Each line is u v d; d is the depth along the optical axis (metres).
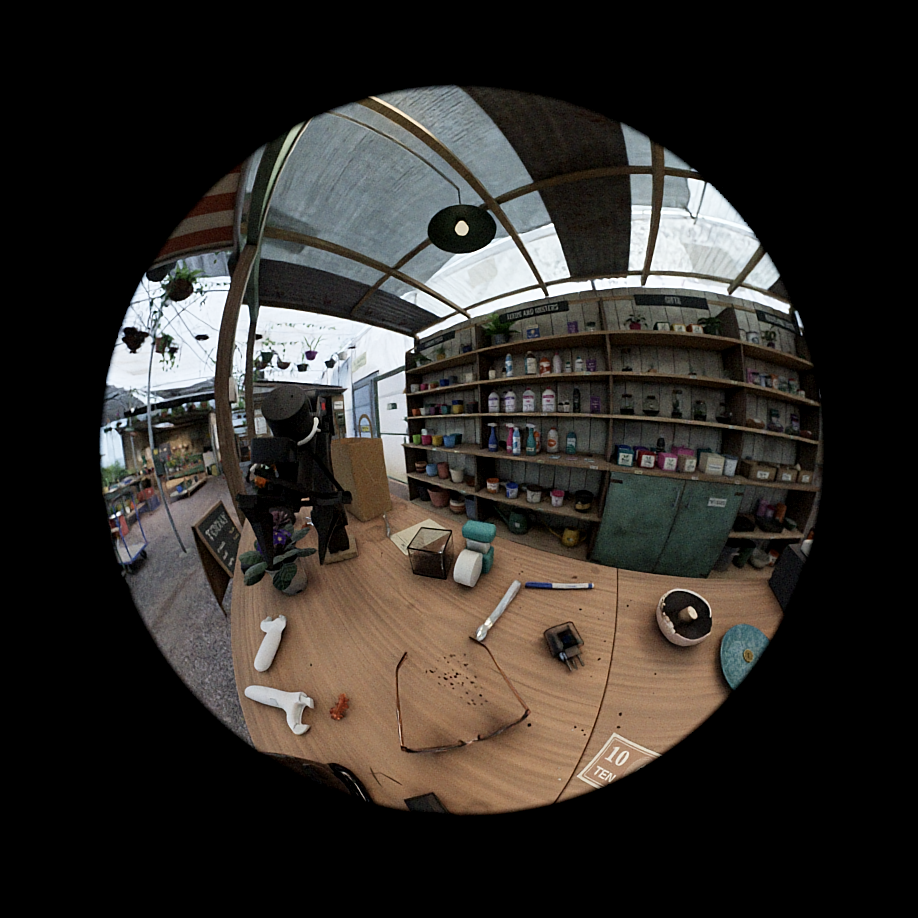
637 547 0.912
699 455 0.774
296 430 0.187
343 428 4.676
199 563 0.626
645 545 0.874
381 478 0.606
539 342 1.312
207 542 0.455
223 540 0.621
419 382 2.476
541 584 0.293
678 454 0.798
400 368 2.846
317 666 0.120
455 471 2.018
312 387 3.868
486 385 1.771
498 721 0.081
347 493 0.238
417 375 2.433
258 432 2.837
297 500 0.193
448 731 0.071
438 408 2.130
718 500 0.518
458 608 0.268
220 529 0.635
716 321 0.415
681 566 0.673
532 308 1.221
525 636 0.202
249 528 0.397
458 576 0.298
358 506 0.539
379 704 0.095
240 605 0.148
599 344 1.170
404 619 0.240
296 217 0.499
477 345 1.605
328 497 0.208
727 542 0.527
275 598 0.207
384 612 0.249
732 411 0.510
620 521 0.992
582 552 1.288
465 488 1.892
